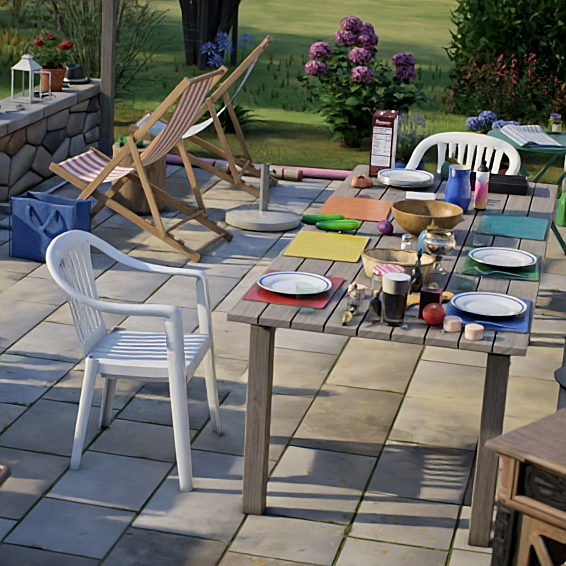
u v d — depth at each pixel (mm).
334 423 5649
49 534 4609
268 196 9044
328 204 5965
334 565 4526
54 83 9668
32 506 4806
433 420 5730
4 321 6610
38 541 4557
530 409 5893
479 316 4621
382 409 5817
